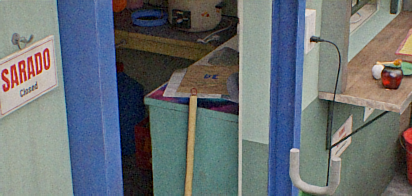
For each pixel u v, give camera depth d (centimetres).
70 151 177.2
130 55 480.7
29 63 157.1
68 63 168.5
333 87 310.0
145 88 485.2
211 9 414.3
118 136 177.0
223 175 306.5
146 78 482.2
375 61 340.6
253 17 262.9
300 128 277.7
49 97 167.9
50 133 170.4
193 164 310.2
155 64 476.0
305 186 75.4
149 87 483.8
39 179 170.0
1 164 158.5
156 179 320.0
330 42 282.9
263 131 277.3
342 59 304.3
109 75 169.5
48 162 171.7
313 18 284.1
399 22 384.3
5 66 151.3
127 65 484.2
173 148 311.1
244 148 282.9
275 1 259.7
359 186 392.5
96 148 174.0
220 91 311.0
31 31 159.0
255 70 269.8
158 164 316.9
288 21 264.6
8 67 152.0
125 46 426.6
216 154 304.2
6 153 159.2
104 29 164.9
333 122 338.1
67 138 176.0
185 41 408.1
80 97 170.6
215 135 301.2
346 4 295.9
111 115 173.0
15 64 153.6
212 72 327.5
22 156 163.7
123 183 442.8
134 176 449.6
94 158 175.3
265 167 282.4
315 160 326.7
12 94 154.4
